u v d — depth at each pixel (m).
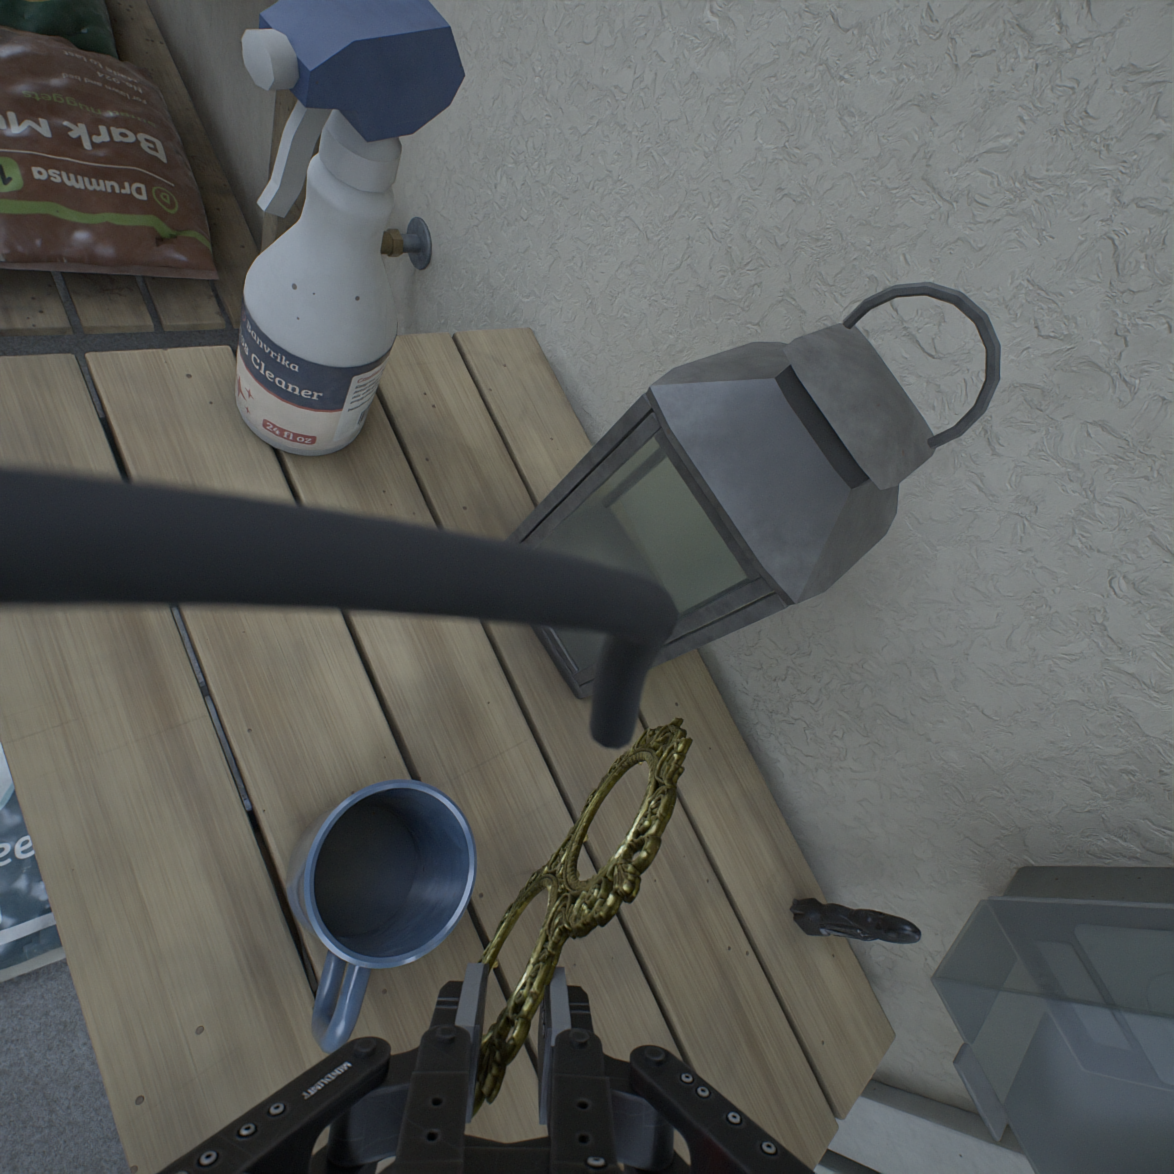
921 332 0.381
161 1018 0.305
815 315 0.429
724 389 0.308
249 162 1.160
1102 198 0.306
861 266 0.398
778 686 0.541
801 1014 0.473
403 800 0.345
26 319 0.905
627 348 0.569
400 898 0.368
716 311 0.488
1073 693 0.371
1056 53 0.305
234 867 0.341
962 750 0.432
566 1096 0.130
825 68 0.383
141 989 0.305
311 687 0.395
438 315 0.800
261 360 0.375
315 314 0.347
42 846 0.308
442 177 0.714
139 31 1.201
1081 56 0.299
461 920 0.385
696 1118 0.134
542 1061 0.166
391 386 0.513
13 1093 0.752
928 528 0.409
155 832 0.330
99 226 0.909
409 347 0.538
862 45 0.365
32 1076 0.764
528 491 0.548
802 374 0.286
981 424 0.370
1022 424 0.355
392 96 0.269
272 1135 0.121
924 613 0.426
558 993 0.181
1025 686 0.390
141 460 0.398
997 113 0.327
